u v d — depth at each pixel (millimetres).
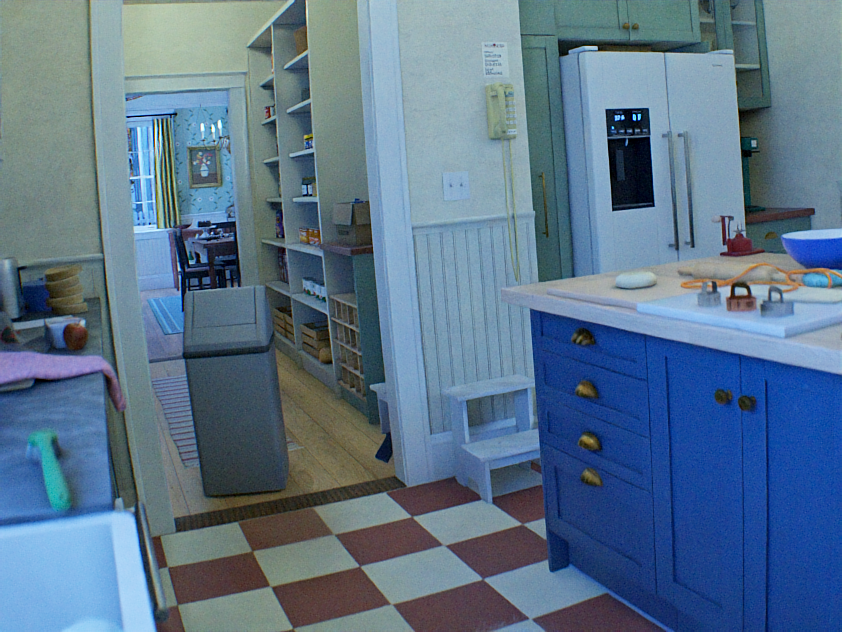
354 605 2341
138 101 10837
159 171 10845
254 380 3269
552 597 2347
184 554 2690
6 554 768
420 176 3397
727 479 1761
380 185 3297
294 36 5638
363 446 3906
